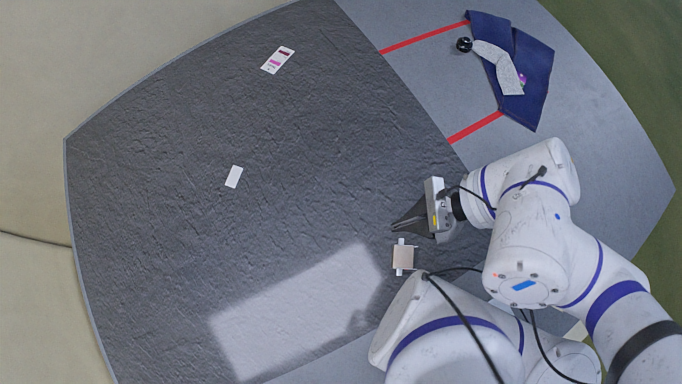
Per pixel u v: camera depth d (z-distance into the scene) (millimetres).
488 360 149
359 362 562
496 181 384
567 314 573
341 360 563
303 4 861
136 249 630
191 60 802
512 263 255
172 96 763
